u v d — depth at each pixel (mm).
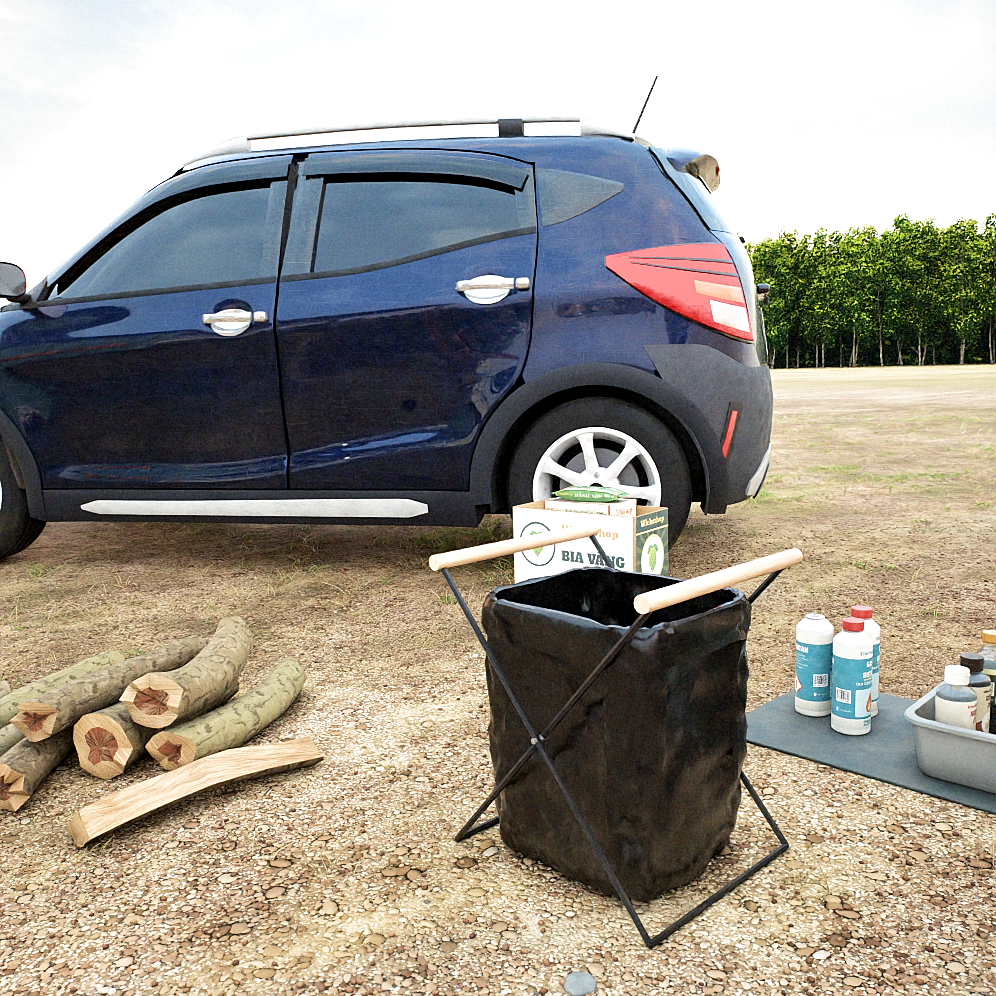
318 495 3279
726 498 3096
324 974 1124
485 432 3067
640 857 1219
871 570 3175
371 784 1637
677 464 2985
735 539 3796
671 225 3008
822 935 1173
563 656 1241
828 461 6606
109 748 1684
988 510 4341
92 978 1128
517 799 1351
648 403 3213
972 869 1314
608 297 2954
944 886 1274
